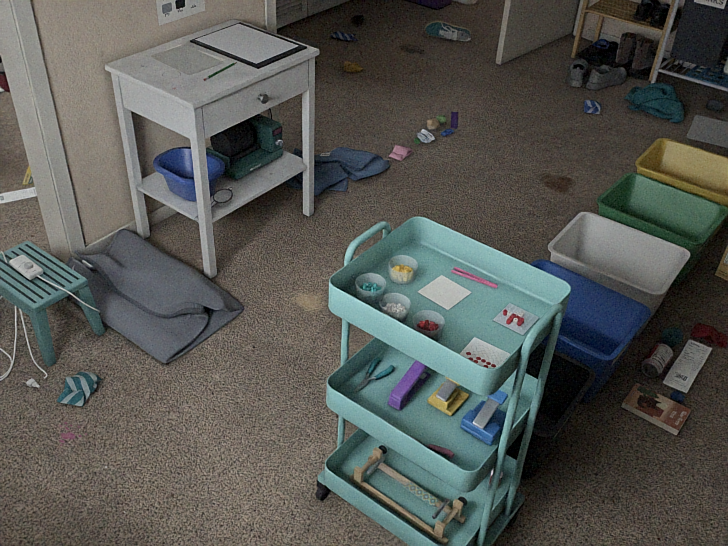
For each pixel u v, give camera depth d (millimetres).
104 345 2531
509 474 2056
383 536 2020
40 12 2342
